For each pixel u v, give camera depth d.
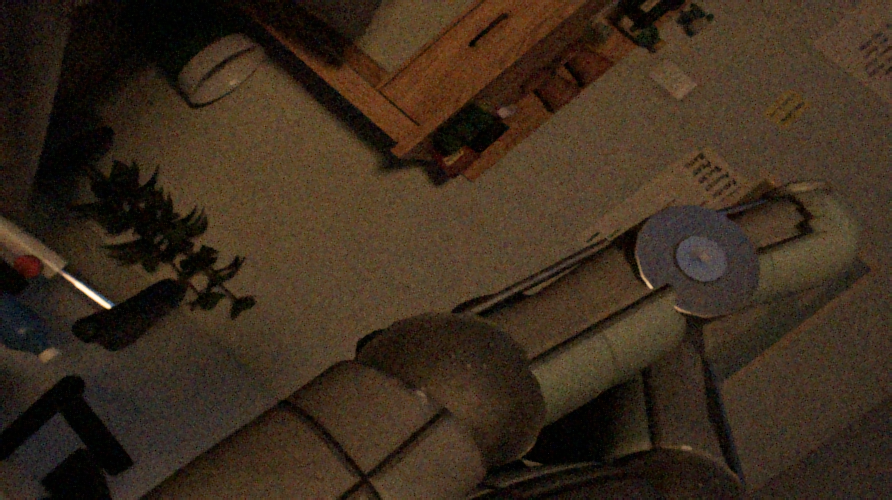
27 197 1.358
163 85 2.908
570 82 2.600
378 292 2.852
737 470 0.141
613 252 0.151
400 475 0.117
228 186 2.901
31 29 0.998
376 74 2.710
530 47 2.149
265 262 2.903
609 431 0.145
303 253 2.880
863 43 2.567
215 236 2.922
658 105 2.672
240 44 2.607
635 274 0.147
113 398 2.323
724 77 2.636
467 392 0.129
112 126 2.697
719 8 2.622
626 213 2.711
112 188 2.670
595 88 2.696
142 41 2.649
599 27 2.551
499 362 0.132
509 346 0.134
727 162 2.654
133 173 2.668
